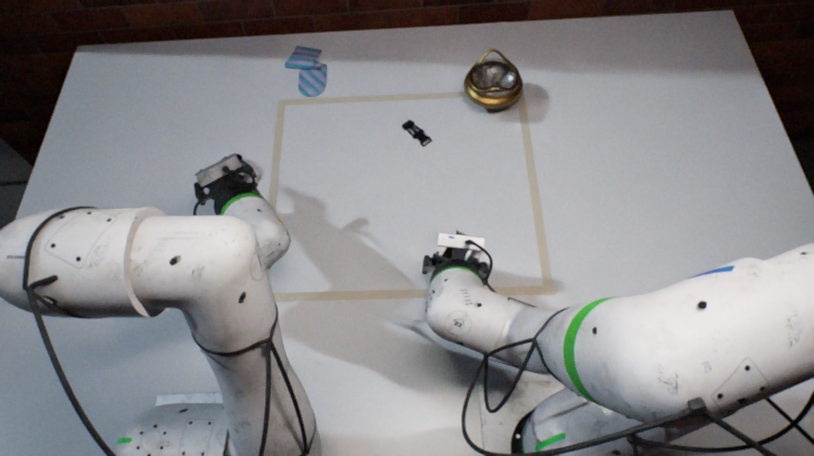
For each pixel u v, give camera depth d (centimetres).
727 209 128.1
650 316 49.4
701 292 50.2
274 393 73.7
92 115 151.2
